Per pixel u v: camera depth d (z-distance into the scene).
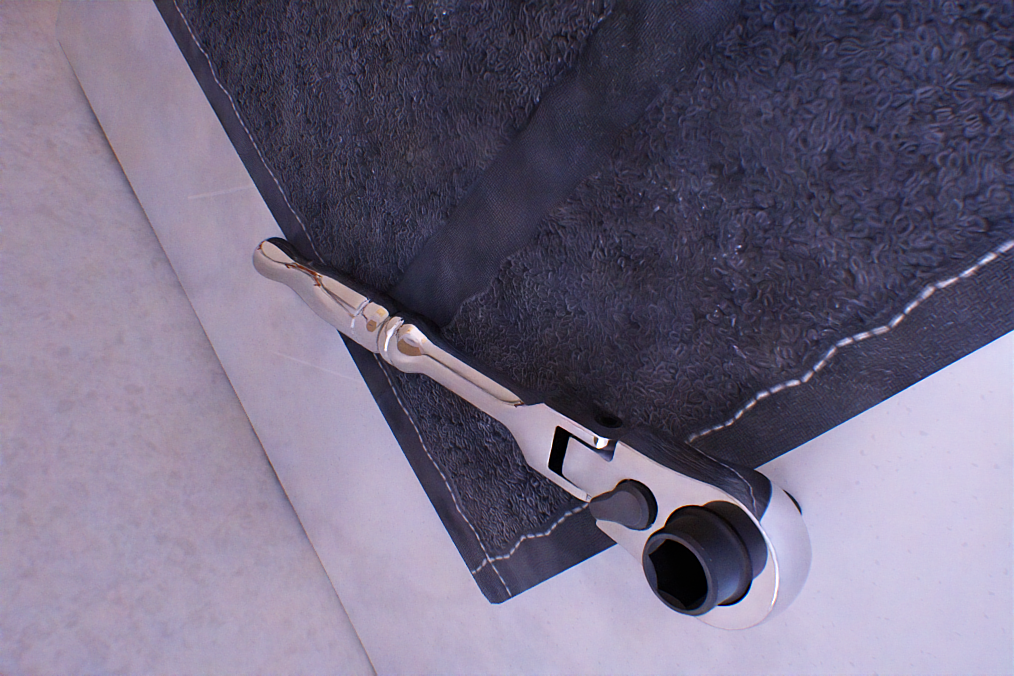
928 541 0.119
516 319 0.163
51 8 0.326
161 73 0.258
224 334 0.265
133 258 0.281
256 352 0.252
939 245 0.106
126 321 0.265
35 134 0.286
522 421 0.147
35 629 0.202
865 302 0.114
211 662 0.221
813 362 0.121
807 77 0.113
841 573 0.130
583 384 0.154
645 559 0.119
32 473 0.222
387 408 0.202
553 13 0.141
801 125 0.115
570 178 0.146
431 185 0.173
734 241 0.126
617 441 0.131
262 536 0.250
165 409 0.255
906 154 0.106
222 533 0.243
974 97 0.100
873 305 0.113
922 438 0.116
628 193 0.138
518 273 0.160
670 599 0.117
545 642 0.184
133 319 0.267
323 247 0.207
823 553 0.131
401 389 0.196
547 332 0.158
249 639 0.230
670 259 0.135
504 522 0.179
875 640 0.128
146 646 0.214
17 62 0.300
